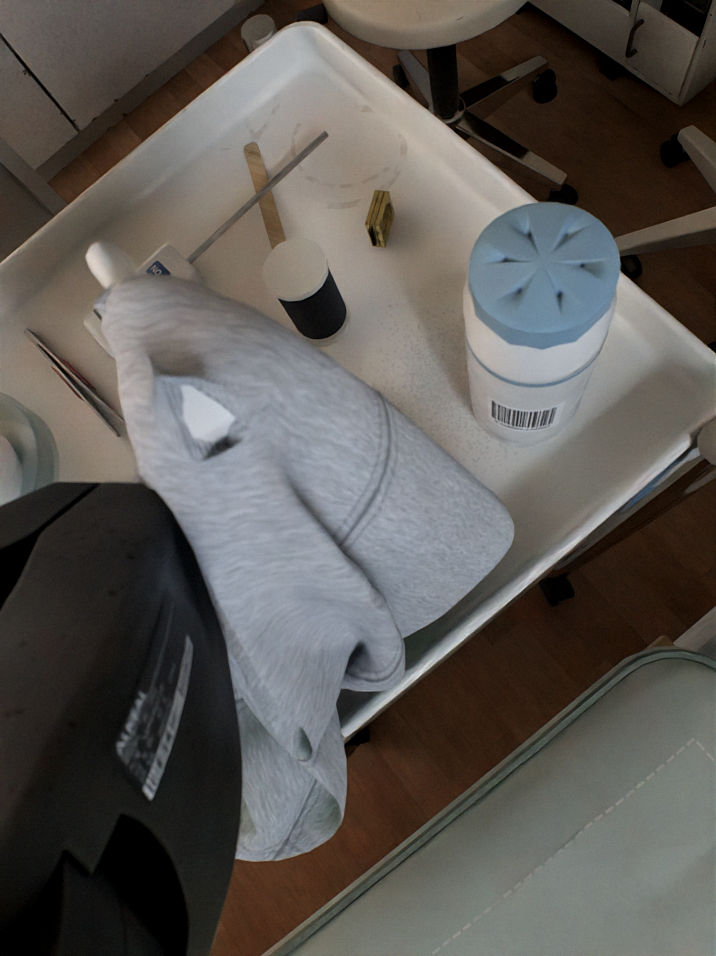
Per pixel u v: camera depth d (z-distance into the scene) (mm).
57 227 374
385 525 184
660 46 1039
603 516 268
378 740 1045
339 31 1430
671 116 1209
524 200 311
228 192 383
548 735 408
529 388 229
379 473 168
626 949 349
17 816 73
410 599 246
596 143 1227
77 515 132
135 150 371
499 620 1052
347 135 375
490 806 399
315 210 367
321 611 186
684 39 991
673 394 300
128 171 376
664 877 356
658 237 1044
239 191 381
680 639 534
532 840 376
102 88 1346
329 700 209
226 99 381
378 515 178
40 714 84
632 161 1202
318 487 156
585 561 643
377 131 371
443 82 1051
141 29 1302
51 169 1483
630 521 411
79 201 371
